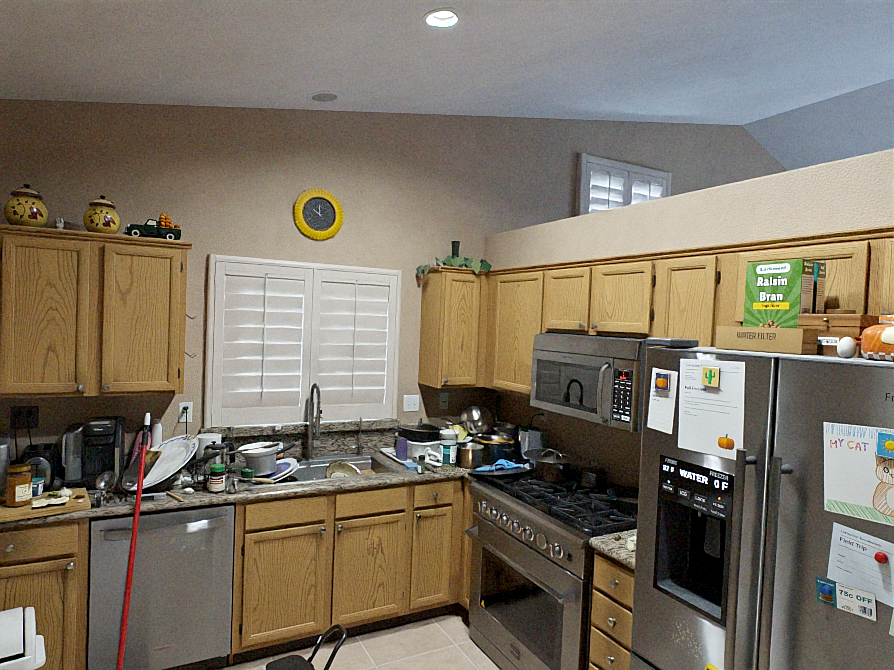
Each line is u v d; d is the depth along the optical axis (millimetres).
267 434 3364
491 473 3180
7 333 2543
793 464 1449
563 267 3069
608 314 2752
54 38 2217
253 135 3304
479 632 3105
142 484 2551
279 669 2446
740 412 1581
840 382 1355
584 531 2506
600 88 3688
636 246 2801
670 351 1798
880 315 1619
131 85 2767
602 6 2483
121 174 3001
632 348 2513
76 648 2483
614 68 3325
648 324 2522
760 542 1522
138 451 2998
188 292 3180
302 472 3394
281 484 2937
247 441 3348
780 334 1642
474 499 3163
